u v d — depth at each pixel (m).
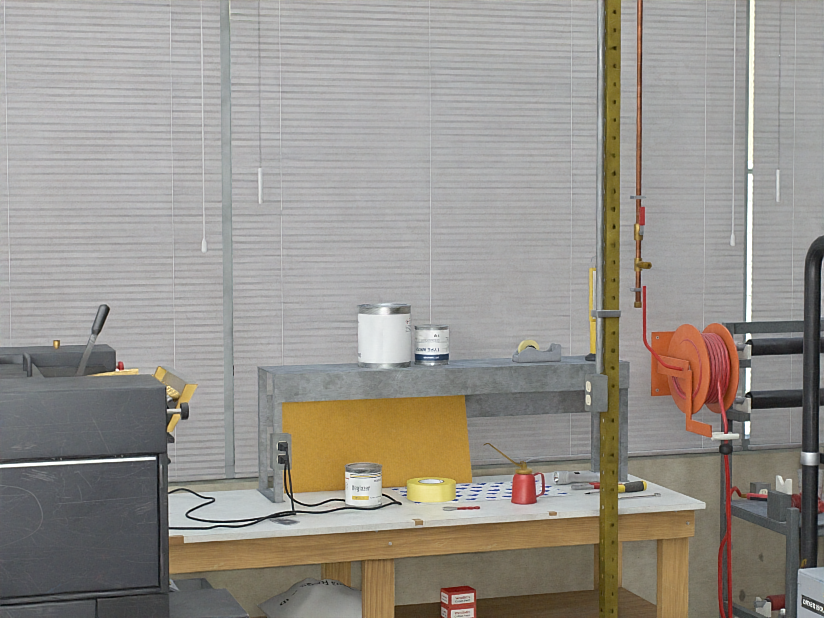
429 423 5.224
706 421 5.633
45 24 4.888
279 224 5.139
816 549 3.727
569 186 5.425
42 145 4.908
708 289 5.604
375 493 4.790
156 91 4.998
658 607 4.949
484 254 5.353
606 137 4.650
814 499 3.714
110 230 4.985
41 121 4.900
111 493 2.858
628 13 5.455
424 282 5.295
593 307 5.224
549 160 5.397
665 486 5.573
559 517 4.731
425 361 5.096
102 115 4.952
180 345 5.075
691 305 5.594
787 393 5.502
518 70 5.349
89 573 2.855
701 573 5.635
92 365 3.541
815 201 5.708
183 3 5.005
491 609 5.117
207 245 5.075
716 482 5.630
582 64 5.416
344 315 5.224
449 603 4.780
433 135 5.275
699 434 5.246
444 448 5.222
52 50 4.896
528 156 5.377
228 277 5.145
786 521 5.155
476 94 5.313
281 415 4.875
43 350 3.574
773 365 5.702
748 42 5.638
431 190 5.282
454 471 5.216
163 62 5.000
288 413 5.097
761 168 5.641
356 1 5.168
